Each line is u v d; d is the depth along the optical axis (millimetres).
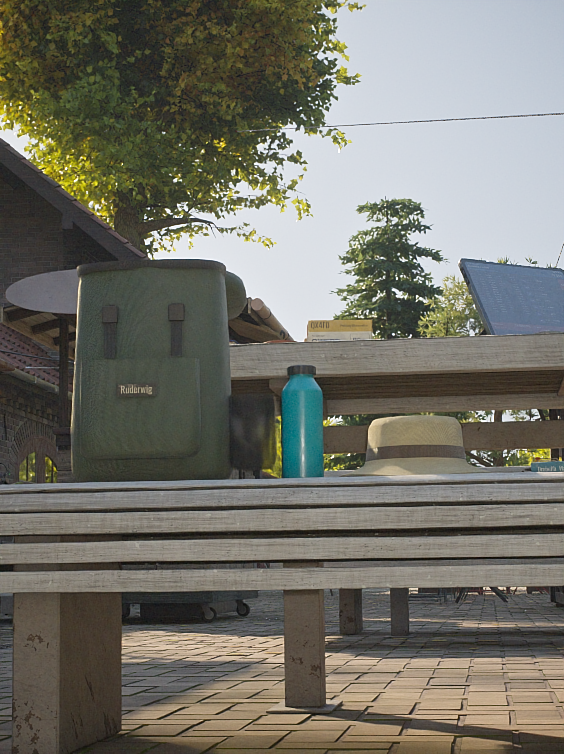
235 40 35940
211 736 2790
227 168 38828
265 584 2388
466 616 10401
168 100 38012
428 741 2633
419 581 2356
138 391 2572
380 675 4399
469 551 2351
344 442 3366
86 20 33973
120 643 2865
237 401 2719
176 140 35622
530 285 3304
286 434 2586
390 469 2518
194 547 2412
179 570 2411
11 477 19115
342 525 2383
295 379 2600
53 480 21046
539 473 2407
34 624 2467
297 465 2566
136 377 2581
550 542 2335
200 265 2661
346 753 2494
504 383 3462
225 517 2411
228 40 38814
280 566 6014
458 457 2570
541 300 3290
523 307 3245
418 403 3718
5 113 38637
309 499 2405
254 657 5431
